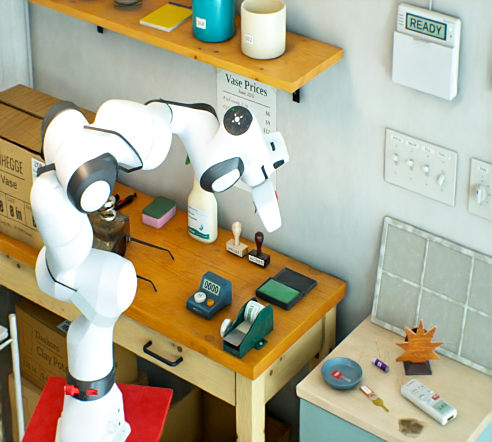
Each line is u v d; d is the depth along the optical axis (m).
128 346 3.496
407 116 3.220
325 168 3.436
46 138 2.785
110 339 3.072
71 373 3.088
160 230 3.715
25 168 3.561
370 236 3.405
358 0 3.214
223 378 3.292
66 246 2.849
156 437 3.148
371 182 3.352
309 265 3.571
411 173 3.255
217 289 3.374
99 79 3.896
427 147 3.201
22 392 3.978
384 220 3.348
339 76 3.319
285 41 3.313
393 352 3.297
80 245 2.873
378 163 3.320
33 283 3.686
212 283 3.385
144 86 3.782
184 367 3.375
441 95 3.096
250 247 3.634
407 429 3.046
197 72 3.632
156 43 3.351
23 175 3.574
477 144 3.114
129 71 3.804
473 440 3.041
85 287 2.976
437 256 3.267
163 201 3.778
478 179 3.133
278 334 3.288
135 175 3.917
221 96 3.598
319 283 3.479
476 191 3.120
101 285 2.961
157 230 3.715
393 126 3.256
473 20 3.024
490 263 3.176
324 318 3.471
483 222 3.167
